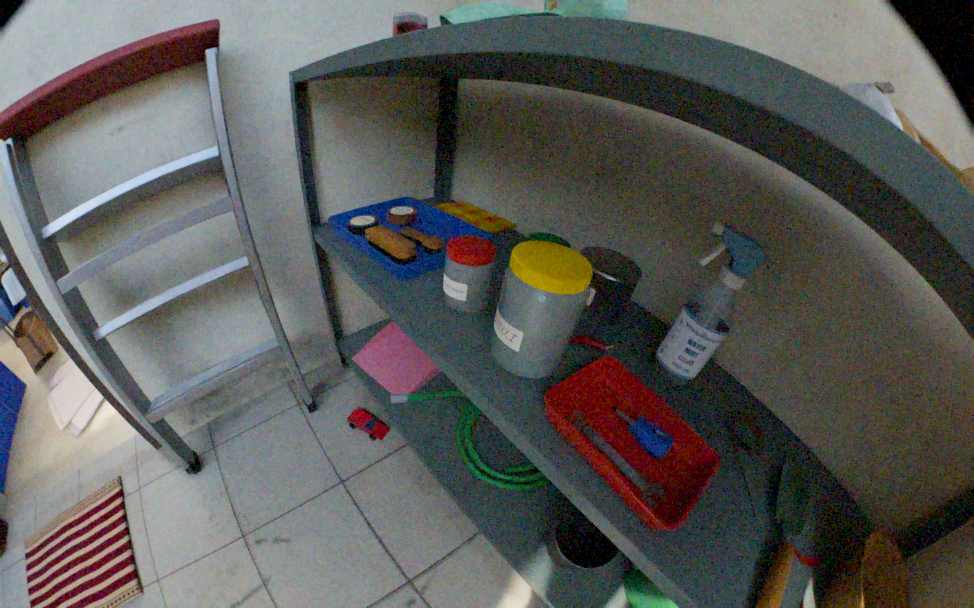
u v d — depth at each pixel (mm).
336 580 612
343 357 1045
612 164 484
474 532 719
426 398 840
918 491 158
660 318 558
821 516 268
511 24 135
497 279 568
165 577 517
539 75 278
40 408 721
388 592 608
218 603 517
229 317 712
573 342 461
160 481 685
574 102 464
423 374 903
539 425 368
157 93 290
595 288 460
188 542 596
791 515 271
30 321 862
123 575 472
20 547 351
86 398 799
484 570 658
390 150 700
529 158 616
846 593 146
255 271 563
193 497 679
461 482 705
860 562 149
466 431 779
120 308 486
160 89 289
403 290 525
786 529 251
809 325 320
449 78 610
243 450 798
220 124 360
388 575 635
